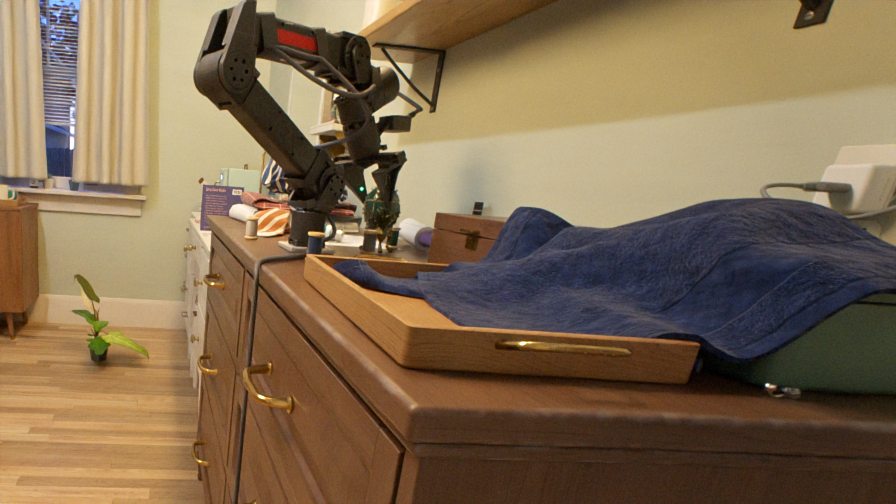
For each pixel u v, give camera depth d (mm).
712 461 327
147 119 3021
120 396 2400
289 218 1219
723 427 314
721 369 393
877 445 325
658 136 672
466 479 323
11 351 2855
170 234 3345
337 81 905
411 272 654
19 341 3023
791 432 318
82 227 3289
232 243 1022
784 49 549
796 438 319
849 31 501
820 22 520
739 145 582
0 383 2436
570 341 351
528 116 907
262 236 1092
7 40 2828
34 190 3134
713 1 619
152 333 3364
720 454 327
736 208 440
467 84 1093
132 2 2834
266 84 3149
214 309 1428
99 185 3300
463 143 1099
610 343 352
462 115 1107
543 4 869
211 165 3251
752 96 573
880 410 346
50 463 1818
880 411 344
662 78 672
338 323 458
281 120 807
